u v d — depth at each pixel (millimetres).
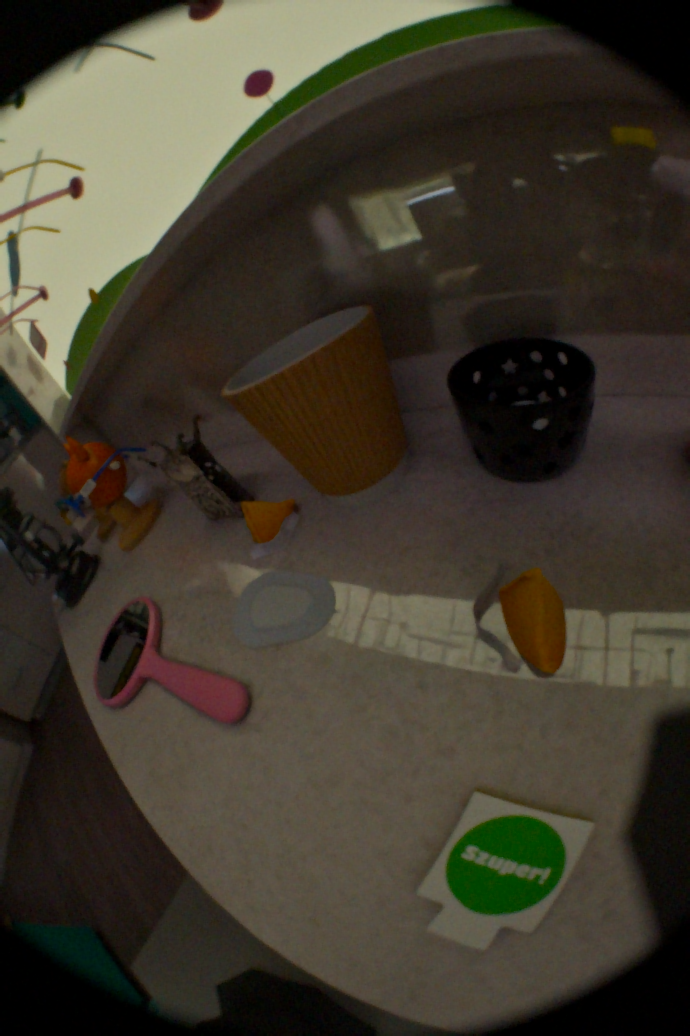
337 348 129
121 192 132
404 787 94
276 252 179
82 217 150
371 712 122
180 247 124
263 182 96
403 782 95
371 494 204
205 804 113
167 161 112
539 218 103
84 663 254
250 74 53
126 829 499
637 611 91
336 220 148
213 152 109
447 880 56
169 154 106
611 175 57
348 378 142
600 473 140
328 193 132
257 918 59
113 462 310
